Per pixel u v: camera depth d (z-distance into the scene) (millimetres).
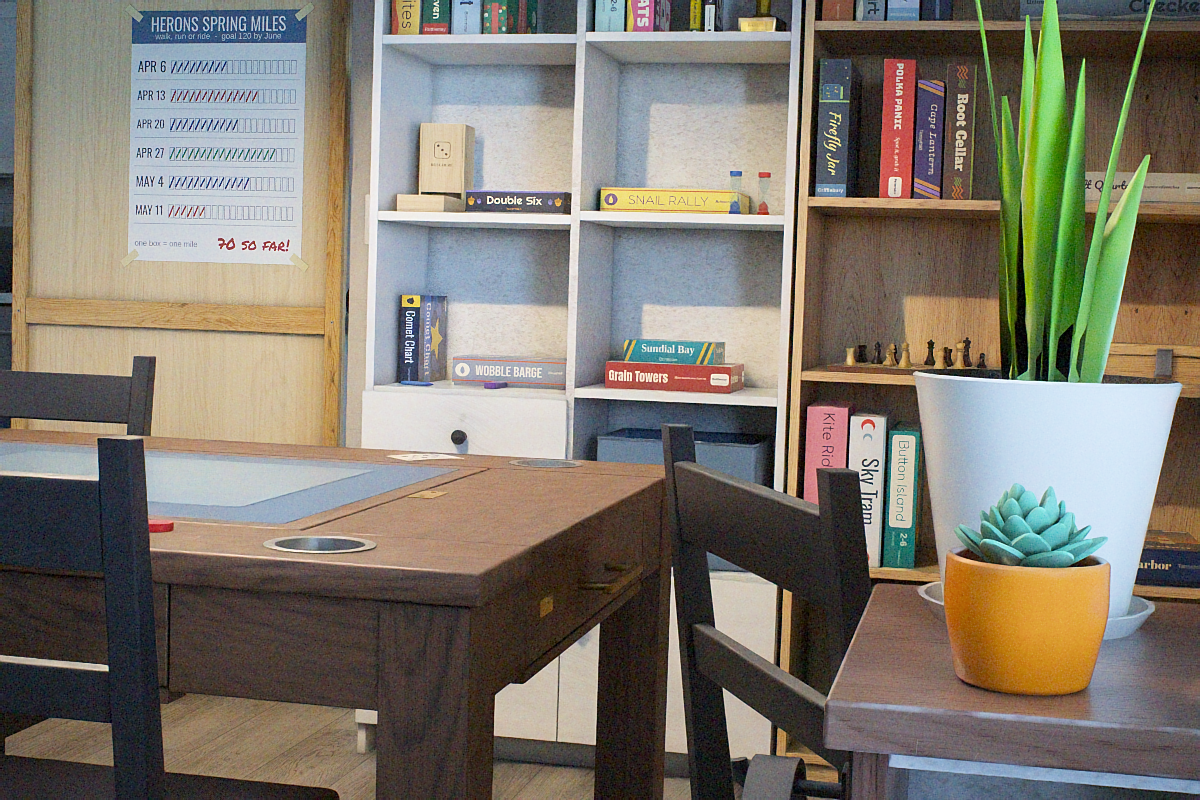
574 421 3469
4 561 1347
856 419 3335
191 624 1482
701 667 1607
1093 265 1026
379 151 3522
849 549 1237
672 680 3421
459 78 3813
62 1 4207
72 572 1488
